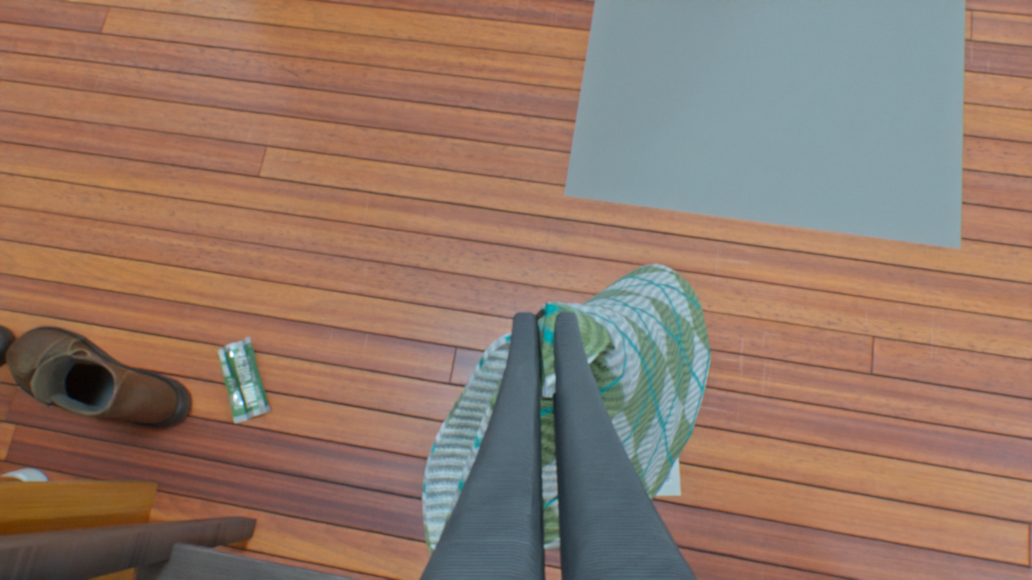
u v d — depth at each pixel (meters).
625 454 0.081
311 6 1.289
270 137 1.228
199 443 1.103
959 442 1.025
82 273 1.189
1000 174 1.123
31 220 1.220
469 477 0.078
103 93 1.277
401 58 1.248
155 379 1.066
